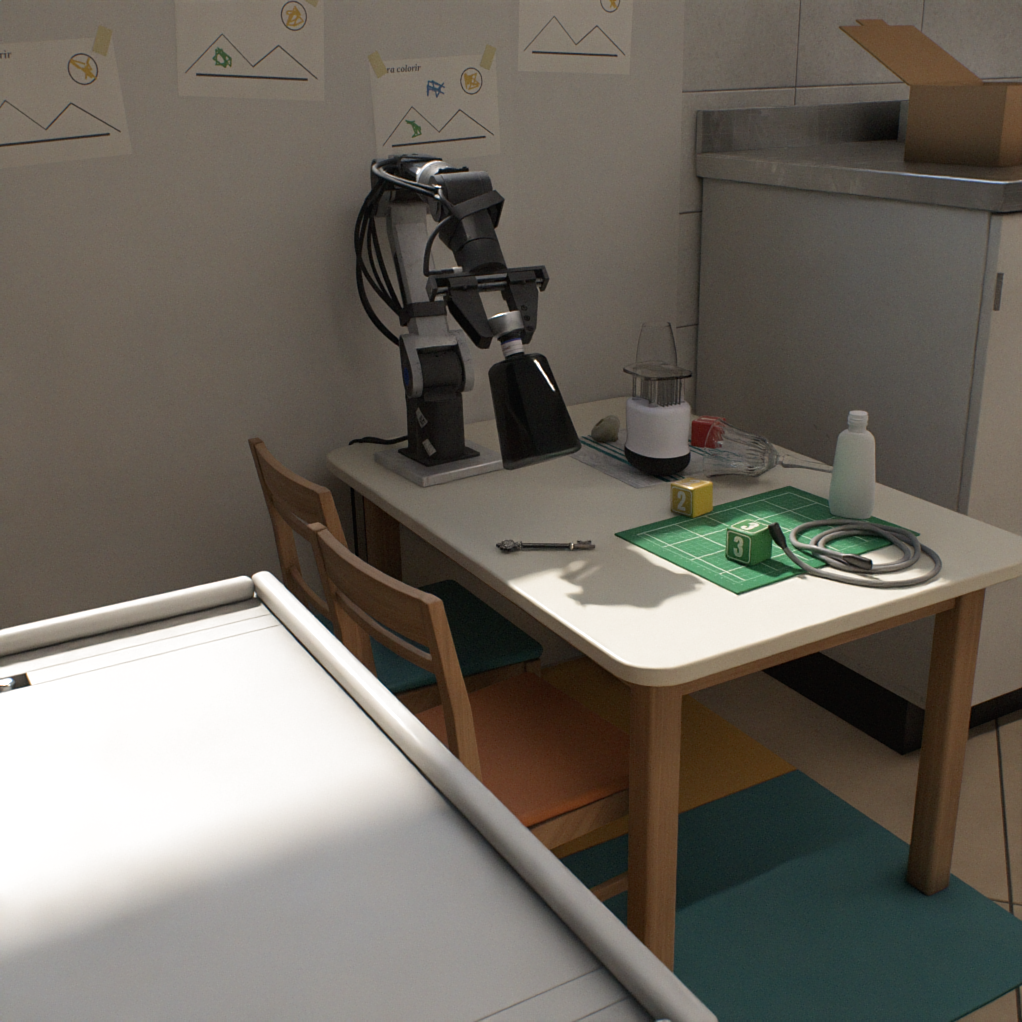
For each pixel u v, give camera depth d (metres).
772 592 1.356
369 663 1.576
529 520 1.580
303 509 1.538
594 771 1.401
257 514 1.907
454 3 1.821
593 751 1.441
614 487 1.692
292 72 1.732
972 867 1.700
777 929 1.582
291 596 0.748
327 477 1.948
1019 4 2.388
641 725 1.295
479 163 1.918
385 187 1.692
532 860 0.499
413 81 1.824
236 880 0.513
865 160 1.906
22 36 1.552
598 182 2.035
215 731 0.627
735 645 1.238
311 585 1.991
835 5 2.169
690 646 1.238
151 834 0.544
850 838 1.760
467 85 1.868
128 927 0.486
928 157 1.847
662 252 2.141
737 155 2.045
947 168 1.757
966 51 2.355
